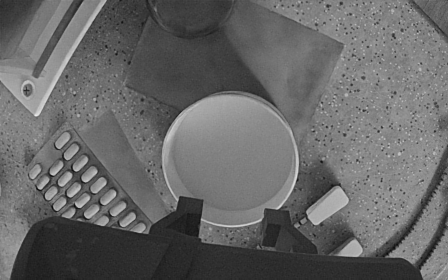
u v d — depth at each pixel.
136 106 0.296
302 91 0.281
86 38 0.289
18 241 0.340
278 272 0.157
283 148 0.286
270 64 0.280
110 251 0.151
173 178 0.286
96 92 0.297
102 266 0.143
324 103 0.281
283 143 0.285
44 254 0.138
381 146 0.283
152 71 0.289
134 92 0.294
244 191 0.296
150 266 0.149
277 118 0.282
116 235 0.161
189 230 0.206
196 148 0.293
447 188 0.284
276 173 0.290
